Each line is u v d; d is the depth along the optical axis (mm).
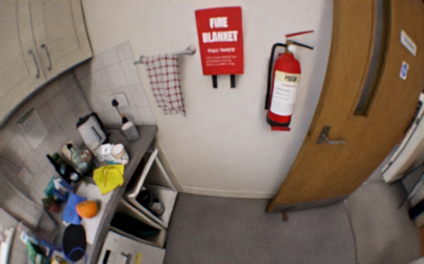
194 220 1228
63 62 370
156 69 545
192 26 465
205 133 861
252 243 1001
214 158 1011
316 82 524
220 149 937
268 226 1095
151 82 595
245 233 1082
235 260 905
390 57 176
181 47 534
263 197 1311
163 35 499
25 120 315
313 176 725
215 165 1067
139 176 820
